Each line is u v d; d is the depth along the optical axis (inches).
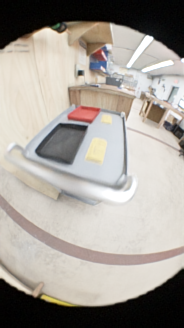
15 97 6.92
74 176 9.09
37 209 30.66
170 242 17.03
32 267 13.67
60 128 14.26
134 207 31.71
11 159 6.00
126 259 17.96
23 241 20.74
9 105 6.70
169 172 41.93
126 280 10.64
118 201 4.40
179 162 47.66
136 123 77.58
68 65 12.33
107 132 13.78
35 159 9.22
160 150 54.37
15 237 20.80
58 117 16.44
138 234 24.19
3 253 13.08
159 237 20.85
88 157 10.44
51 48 5.44
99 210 31.86
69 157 10.38
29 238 22.30
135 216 29.25
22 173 13.27
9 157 6.11
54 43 4.79
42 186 21.27
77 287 10.02
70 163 9.35
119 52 59.14
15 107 7.77
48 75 9.78
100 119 16.66
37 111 12.32
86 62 18.07
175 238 17.22
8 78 4.20
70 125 13.76
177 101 66.21
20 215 27.69
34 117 12.27
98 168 9.63
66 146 11.50
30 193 34.62
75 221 29.10
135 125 74.28
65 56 9.45
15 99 7.09
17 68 4.22
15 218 26.29
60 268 16.03
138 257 17.40
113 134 13.53
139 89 182.78
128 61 90.45
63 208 32.02
